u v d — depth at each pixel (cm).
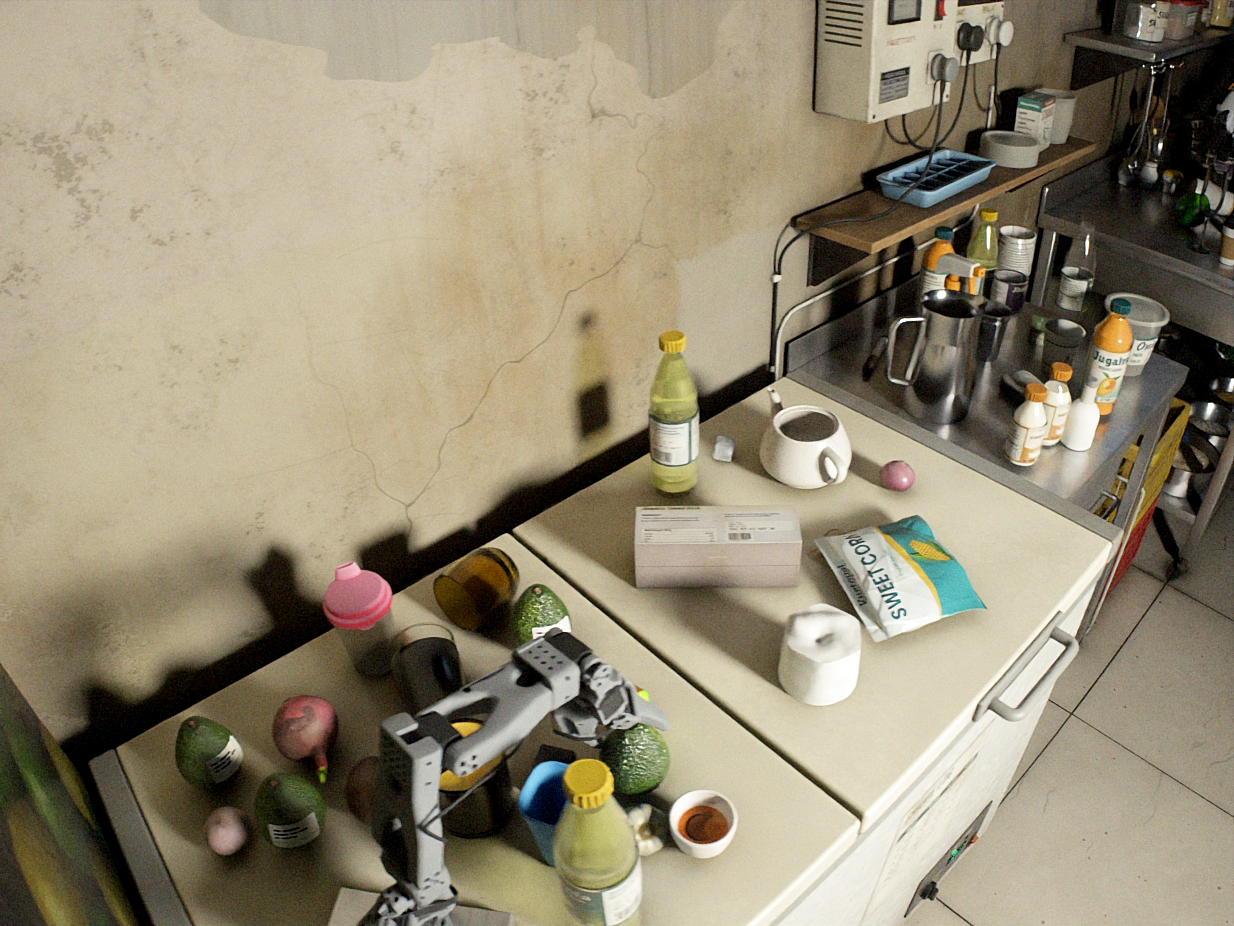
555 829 71.0
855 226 138.0
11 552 81.8
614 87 108.3
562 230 113.1
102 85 70.0
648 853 77.1
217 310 87.2
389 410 107.4
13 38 63.1
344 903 73.7
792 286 151.6
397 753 59.9
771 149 132.8
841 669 88.8
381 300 100.0
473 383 114.4
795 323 157.0
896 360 160.9
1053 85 188.6
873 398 150.8
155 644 98.2
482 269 107.5
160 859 78.7
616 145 112.7
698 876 76.3
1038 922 145.5
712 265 135.4
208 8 73.1
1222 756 168.5
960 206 145.9
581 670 69.1
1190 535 209.8
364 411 105.0
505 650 100.7
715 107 121.2
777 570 104.6
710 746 88.2
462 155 98.6
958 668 93.7
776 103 129.1
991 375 155.0
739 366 151.2
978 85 165.8
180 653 101.1
